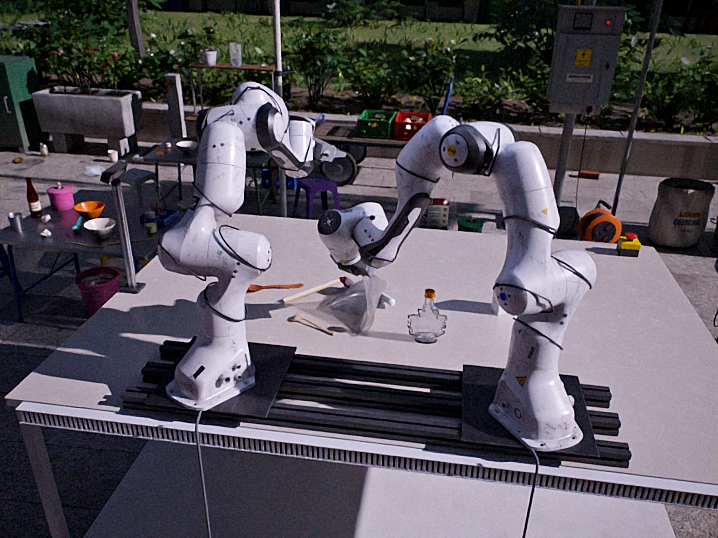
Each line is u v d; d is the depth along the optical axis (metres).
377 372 1.598
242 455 2.253
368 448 1.402
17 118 6.174
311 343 1.775
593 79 4.205
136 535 1.932
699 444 1.438
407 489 2.127
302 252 2.325
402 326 1.870
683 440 1.449
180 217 3.515
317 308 1.954
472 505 2.072
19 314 3.424
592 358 1.742
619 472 1.354
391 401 1.503
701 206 4.421
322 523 1.990
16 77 6.110
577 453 1.335
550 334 1.331
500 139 1.319
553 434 1.350
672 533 1.991
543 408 1.348
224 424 1.460
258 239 1.376
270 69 5.785
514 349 1.379
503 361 1.718
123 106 6.036
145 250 3.110
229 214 1.418
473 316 1.933
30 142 6.392
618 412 1.533
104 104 6.032
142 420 1.468
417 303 1.998
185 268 1.367
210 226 1.399
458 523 2.004
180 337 1.786
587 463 1.371
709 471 1.361
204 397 1.445
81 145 6.592
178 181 5.166
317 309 1.948
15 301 3.392
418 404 1.495
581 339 1.830
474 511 2.049
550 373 1.376
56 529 1.739
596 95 4.241
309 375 1.634
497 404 1.456
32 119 6.391
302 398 1.539
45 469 1.648
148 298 1.984
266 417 1.420
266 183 5.546
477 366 1.613
